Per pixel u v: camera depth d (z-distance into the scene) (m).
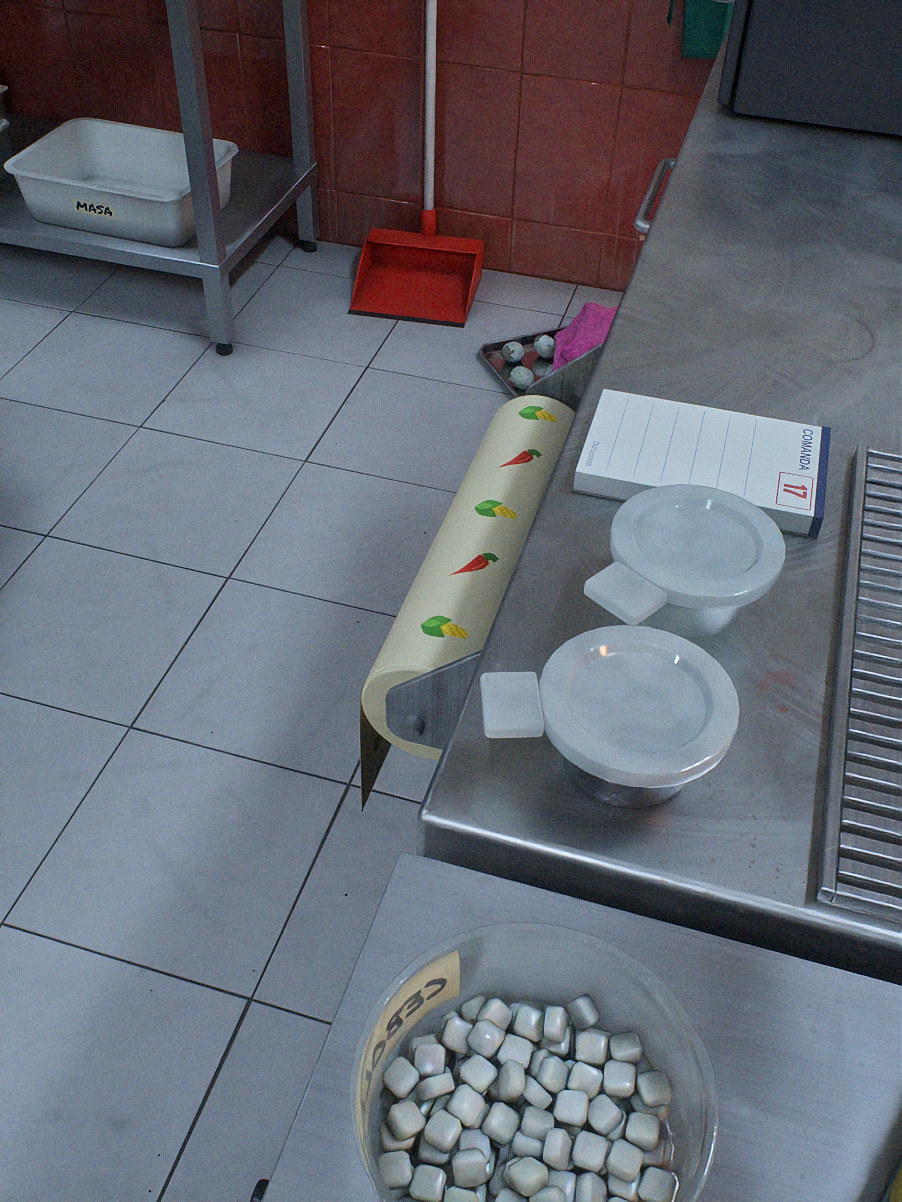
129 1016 1.339
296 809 1.554
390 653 0.630
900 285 0.735
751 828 0.433
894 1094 0.362
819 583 0.531
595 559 0.539
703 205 0.810
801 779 0.450
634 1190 0.328
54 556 1.901
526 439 0.761
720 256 0.756
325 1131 0.349
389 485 2.060
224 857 1.497
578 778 0.436
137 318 2.442
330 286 2.562
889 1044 0.374
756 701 0.478
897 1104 0.360
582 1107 0.339
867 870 0.411
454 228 2.597
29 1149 1.230
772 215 0.802
